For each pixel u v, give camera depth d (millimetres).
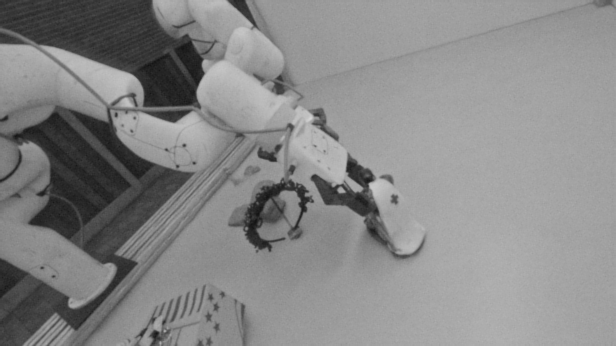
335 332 418
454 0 1007
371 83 1116
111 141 3206
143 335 433
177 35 732
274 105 377
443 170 582
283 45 1422
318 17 1252
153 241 783
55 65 388
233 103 362
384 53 1237
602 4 820
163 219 864
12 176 529
